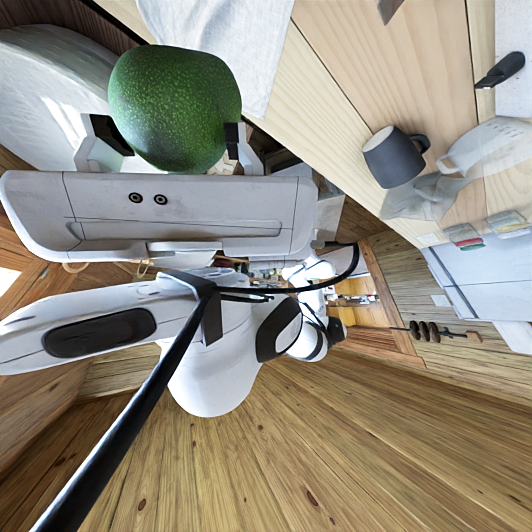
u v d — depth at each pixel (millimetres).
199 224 95
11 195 77
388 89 236
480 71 217
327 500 473
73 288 631
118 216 87
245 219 95
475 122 277
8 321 51
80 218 85
